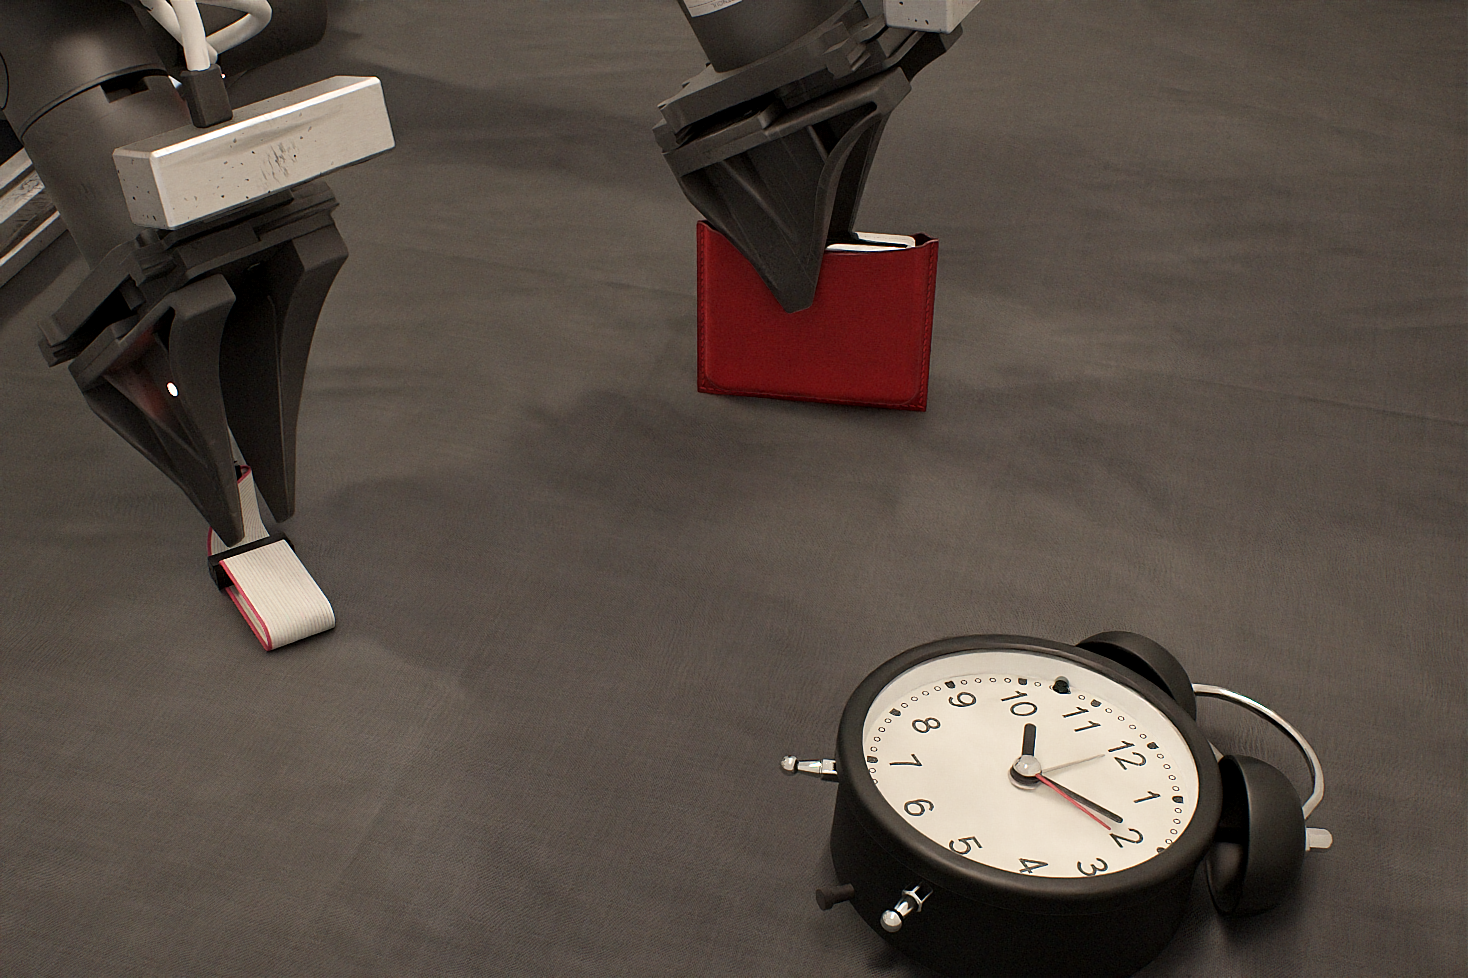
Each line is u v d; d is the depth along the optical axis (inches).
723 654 29.30
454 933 25.19
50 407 34.13
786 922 25.35
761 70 29.42
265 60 30.50
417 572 30.74
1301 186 40.35
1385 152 41.48
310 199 28.68
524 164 40.95
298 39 30.50
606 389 34.63
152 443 30.22
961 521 31.78
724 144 30.38
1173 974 24.74
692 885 25.83
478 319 36.36
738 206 31.80
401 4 47.02
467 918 25.38
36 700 28.48
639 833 26.53
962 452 33.23
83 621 29.82
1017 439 33.53
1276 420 33.99
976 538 31.45
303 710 28.34
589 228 38.94
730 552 31.15
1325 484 32.58
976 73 44.31
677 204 39.69
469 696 28.58
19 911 25.46
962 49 45.26
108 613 29.96
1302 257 38.18
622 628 29.74
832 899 24.60
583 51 45.10
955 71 44.38
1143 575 30.75
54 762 27.52
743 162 30.99
